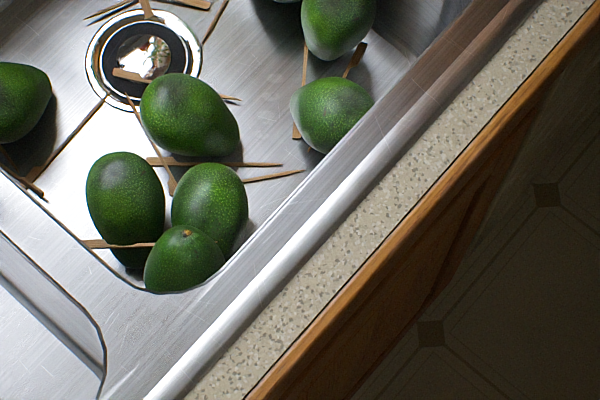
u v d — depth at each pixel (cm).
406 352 158.4
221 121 85.5
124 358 65.2
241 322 65.9
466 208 112.6
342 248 68.1
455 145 70.8
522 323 160.0
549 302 161.2
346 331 92.0
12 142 90.6
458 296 161.6
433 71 72.5
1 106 83.5
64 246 67.9
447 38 73.5
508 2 74.5
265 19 95.0
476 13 74.2
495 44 73.2
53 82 92.7
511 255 164.0
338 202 68.8
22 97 84.8
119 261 84.8
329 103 82.9
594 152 170.4
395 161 70.2
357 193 69.1
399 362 157.8
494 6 74.4
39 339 84.2
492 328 159.7
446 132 71.1
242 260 67.6
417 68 72.6
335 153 70.3
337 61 93.4
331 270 67.6
